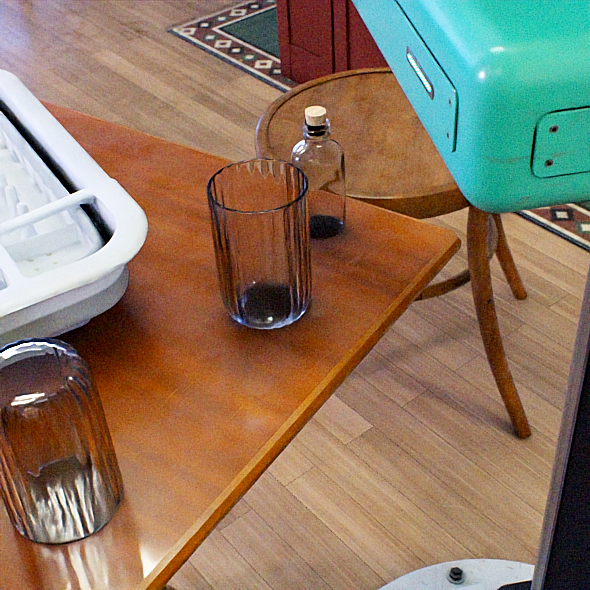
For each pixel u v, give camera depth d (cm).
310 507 144.3
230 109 246.0
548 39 37.4
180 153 83.7
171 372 61.7
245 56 269.3
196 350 63.2
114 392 60.6
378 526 140.8
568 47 37.1
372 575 134.3
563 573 96.0
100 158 83.8
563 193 40.5
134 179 80.7
